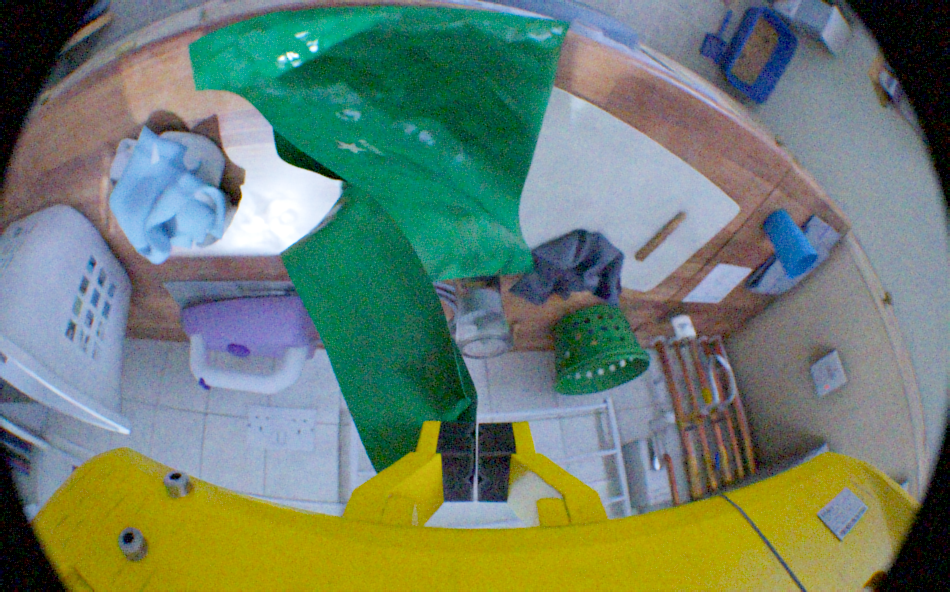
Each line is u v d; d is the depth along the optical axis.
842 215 0.380
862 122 0.422
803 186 0.336
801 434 0.550
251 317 0.446
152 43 0.130
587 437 0.689
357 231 0.120
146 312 0.468
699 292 0.603
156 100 0.179
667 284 0.567
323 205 0.353
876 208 0.470
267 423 0.557
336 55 0.188
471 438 0.085
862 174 0.500
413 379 0.105
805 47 0.532
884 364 0.321
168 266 0.381
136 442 0.443
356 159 0.195
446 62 0.216
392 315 0.109
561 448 0.667
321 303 0.110
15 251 0.120
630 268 0.507
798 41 0.549
